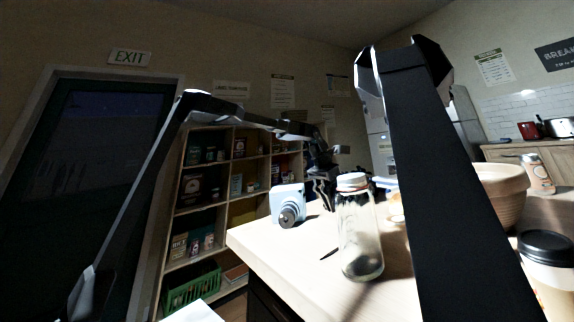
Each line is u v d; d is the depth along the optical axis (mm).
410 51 193
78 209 1811
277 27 3629
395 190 997
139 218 2005
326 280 415
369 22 3865
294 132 575
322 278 423
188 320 432
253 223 804
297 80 3581
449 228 89
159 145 355
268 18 3347
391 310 324
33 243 1629
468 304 72
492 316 69
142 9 2541
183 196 1987
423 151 118
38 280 1583
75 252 1727
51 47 1951
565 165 1907
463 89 3026
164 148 358
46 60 1901
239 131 2664
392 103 153
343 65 4506
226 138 2439
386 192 978
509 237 478
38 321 1517
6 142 1603
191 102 410
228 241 733
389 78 174
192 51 2709
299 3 3093
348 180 474
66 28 2064
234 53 3059
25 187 1694
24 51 1842
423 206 98
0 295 1476
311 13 3368
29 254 1601
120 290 1783
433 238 89
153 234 1892
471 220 89
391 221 621
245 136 2685
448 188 101
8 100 1691
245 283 1857
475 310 71
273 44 3562
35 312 1529
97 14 2255
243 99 2877
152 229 1891
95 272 266
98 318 240
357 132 3984
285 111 2900
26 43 1867
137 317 1669
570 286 228
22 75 1783
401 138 129
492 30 3041
